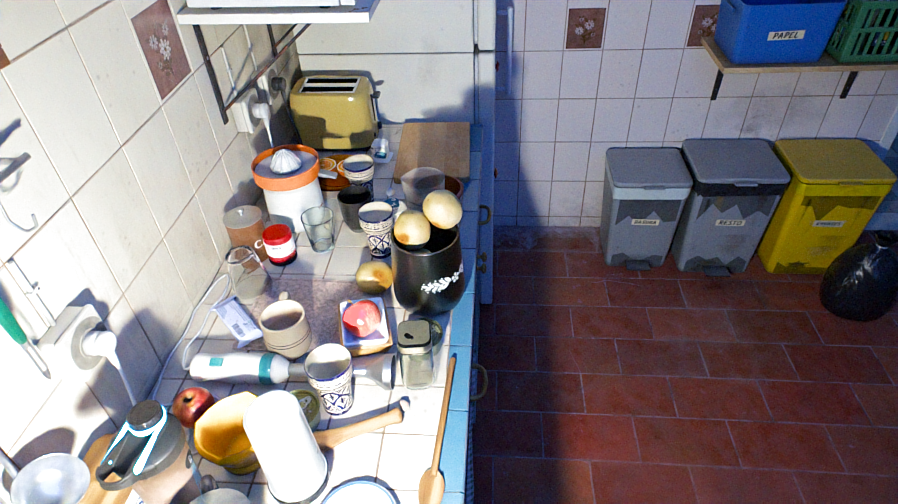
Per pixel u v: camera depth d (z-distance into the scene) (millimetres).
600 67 2355
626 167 2409
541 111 2490
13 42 795
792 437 1953
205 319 1240
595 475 1874
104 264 979
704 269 2526
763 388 2103
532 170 2677
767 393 2087
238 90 1472
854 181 2211
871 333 2279
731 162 2331
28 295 816
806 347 2238
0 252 778
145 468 750
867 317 2287
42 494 788
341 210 1409
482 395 1225
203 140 1299
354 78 1739
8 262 791
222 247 1395
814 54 1993
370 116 1719
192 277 1260
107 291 987
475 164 1683
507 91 2358
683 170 2374
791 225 2371
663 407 2057
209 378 1093
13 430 804
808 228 2375
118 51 1010
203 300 1287
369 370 1070
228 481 963
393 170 1677
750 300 2437
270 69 1565
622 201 2383
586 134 2544
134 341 1062
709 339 2285
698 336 2299
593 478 1867
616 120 2493
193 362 1090
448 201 1121
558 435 1988
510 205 2809
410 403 1063
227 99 1412
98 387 970
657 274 2579
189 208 1244
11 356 798
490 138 1930
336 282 1315
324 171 1419
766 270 2562
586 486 1847
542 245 2764
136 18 1059
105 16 977
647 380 2147
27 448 828
